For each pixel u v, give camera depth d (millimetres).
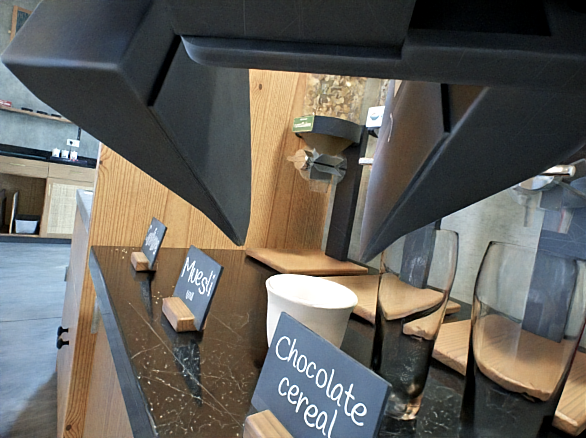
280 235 931
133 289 439
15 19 3524
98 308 634
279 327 241
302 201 958
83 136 4031
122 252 604
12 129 3652
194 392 255
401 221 79
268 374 235
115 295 410
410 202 70
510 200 620
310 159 682
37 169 3411
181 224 768
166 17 59
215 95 80
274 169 889
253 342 349
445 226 717
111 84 52
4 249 3193
